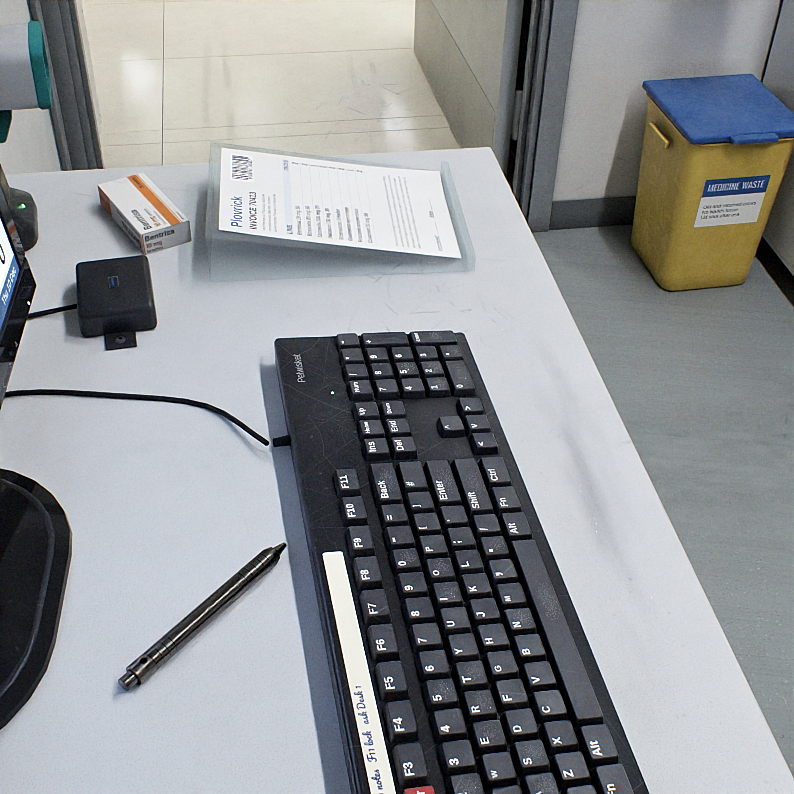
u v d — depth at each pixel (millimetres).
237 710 595
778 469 2051
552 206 2650
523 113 2517
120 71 3362
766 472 2044
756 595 1815
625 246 2646
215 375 817
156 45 3522
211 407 782
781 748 1595
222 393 801
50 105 873
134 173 1051
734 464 2059
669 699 606
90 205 1003
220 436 765
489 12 2574
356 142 3033
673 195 2358
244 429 759
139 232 929
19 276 747
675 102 2331
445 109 3132
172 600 652
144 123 3095
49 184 1031
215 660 619
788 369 2287
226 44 3540
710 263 2458
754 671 1698
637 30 2393
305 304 890
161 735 582
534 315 884
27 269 764
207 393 800
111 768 566
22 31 867
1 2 1783
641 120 2541
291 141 3029
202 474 735
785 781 569
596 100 2489
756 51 2472
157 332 856
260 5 3810
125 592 656
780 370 2284
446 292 907
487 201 1024
